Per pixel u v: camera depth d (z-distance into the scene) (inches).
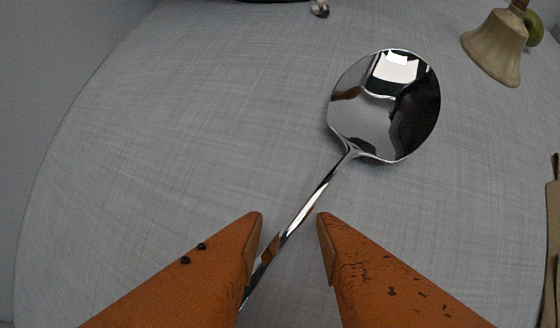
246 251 2.42
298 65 6.09
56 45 5.69
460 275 3.36
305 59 6.17
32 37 4.10
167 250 4.39
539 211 3.32
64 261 4.48
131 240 4.57
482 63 5.30
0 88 3.31
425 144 4.64
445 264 3.53
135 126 6.09
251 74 6.17
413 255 3.75
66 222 5.06
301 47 6.44
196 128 5.62
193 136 5.53
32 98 5.36
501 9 3.80
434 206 4.05
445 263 3.54
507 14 3.62
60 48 6.00
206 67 6.65
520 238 3.26
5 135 4.20
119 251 4.48
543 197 3.42
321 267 3.94
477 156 4.31
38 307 3.72
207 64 6.71
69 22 5.81
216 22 7.98
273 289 3.87
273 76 6.01
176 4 10.20
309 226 4.28
